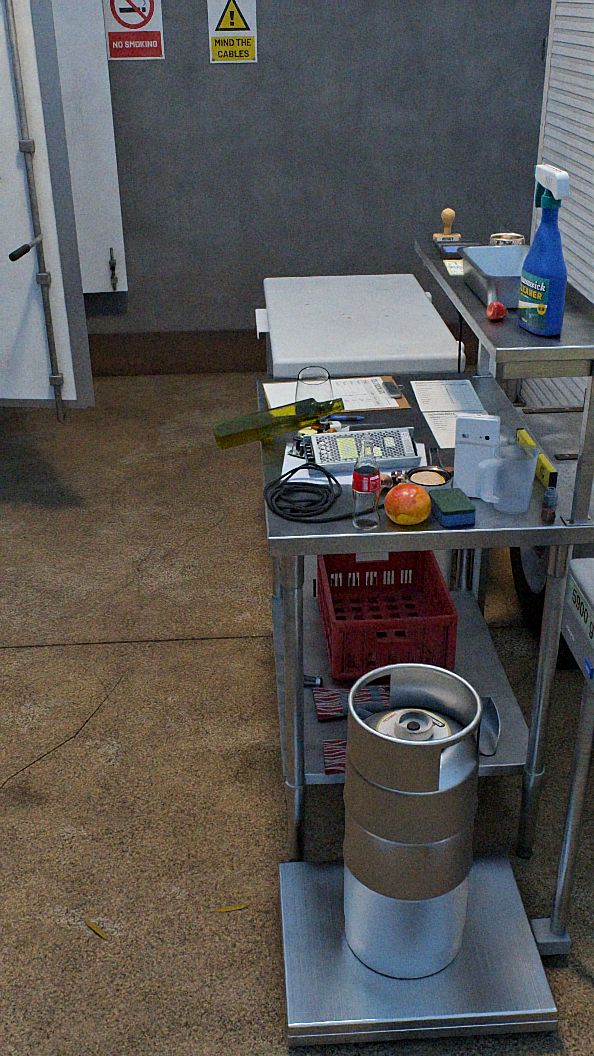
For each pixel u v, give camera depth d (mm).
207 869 2305
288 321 3087
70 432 4596
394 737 1702
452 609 2479
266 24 4561
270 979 2047
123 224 4923
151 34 4551
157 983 2043
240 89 4678
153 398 4963
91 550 3626
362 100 4728
